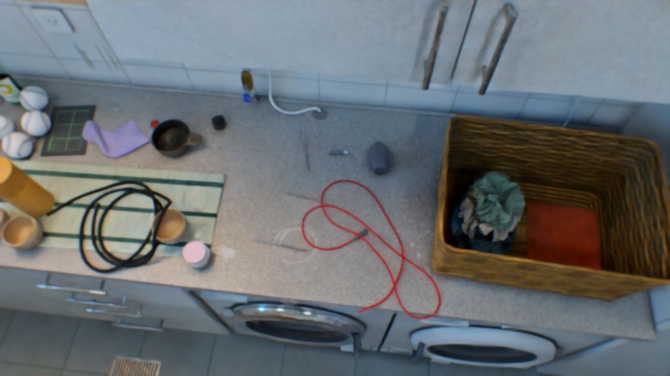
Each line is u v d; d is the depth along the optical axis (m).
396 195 1.368
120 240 1.315
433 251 1.243
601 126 1.457
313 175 1.400
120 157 1.436
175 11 0.779
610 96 0.835
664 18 0.682
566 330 1.202
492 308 1.223
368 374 2.005
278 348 2.056
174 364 2.033
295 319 1.447
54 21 1.327
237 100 1.523
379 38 0.779
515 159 1.300
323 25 0.768
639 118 1.360
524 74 0.812
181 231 1.254
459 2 0.699
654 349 1.351
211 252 1.299
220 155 1.434
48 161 1.433
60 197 1.376
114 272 1.278
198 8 0.768
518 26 0.725
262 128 1.475
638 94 0.823
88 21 1.325
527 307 1.223
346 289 1.250
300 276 1.267
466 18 0.723
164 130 1.459
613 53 0.749
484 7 0.701
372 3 0.719
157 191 1.380
